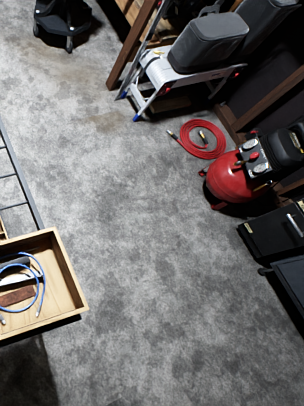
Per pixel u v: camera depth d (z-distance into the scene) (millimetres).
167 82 1406
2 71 1734
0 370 1218
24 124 1624
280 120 1493
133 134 1658
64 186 1518
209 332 1333
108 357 1266
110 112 1696
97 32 1898
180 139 1671
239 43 1339
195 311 1359
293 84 1347
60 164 1559
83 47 1846
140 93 1723
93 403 1204
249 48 1386
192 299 1376
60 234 1432
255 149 1258
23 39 1829
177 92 1735
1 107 1650
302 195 1497
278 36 1399
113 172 1568
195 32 1261
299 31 1320
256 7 1258
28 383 1210
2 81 1710
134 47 1481
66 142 1607
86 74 1775
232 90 1677
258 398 1258
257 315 1375
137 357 1275
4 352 1242
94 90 1740
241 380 1276
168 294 1375
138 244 1445
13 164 815
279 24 1283
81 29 1716
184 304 1366
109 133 1648
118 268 1398
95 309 1328
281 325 1368
